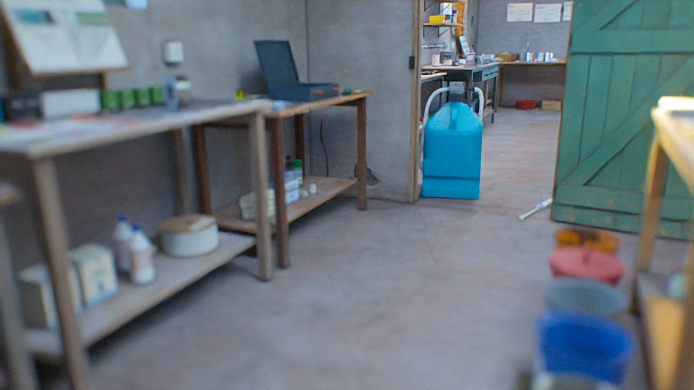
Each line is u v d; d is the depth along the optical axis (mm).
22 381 1460
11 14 1805
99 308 1944
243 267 2778
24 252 2026
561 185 3290
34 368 1930
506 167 4888
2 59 1872
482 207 3722
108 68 2080
